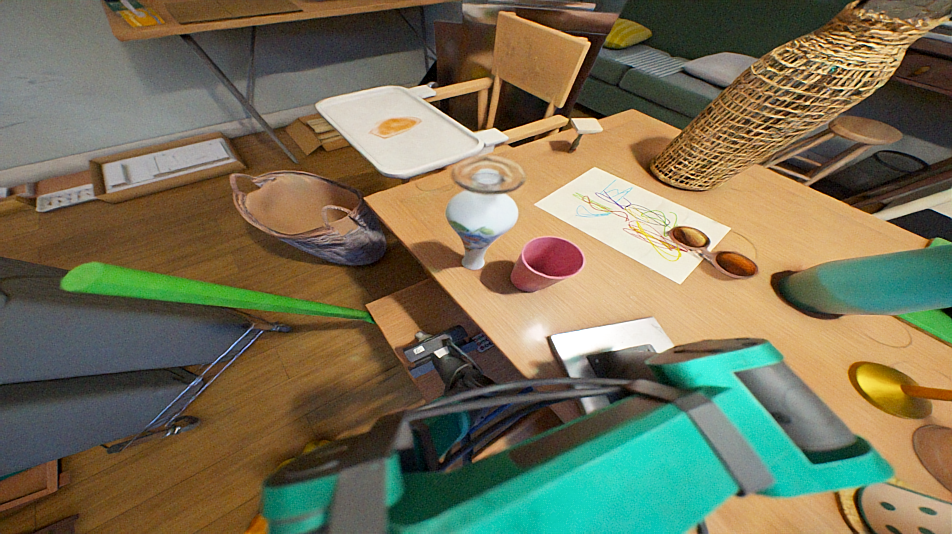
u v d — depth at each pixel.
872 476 0.119
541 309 0.328
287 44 1.418
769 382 0.143
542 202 0.434
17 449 0.471
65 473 0.750
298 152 1.617
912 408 0.268
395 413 0.165
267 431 0.825
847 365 0.300
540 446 0.119
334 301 1.075
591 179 0.470
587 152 0.516
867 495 0.226
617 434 0.115
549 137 0.542
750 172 0.494
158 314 0.584
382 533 0.084
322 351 0.965
